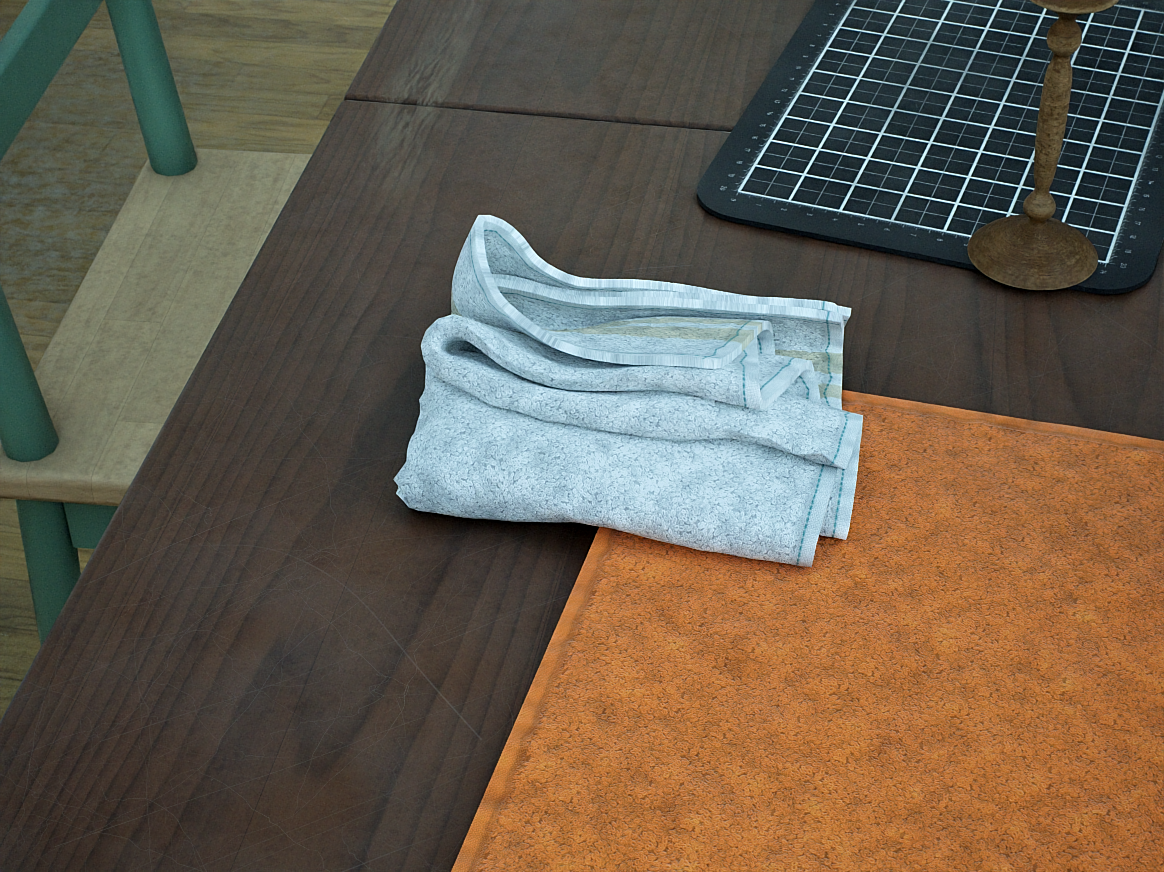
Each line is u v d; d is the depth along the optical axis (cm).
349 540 81.2
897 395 87.9
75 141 248.4
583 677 74.6
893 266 95.4
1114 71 108.5
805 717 72.9
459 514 81.0
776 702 73.5
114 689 75.0
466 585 79.1
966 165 101.5
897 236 96.7
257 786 71.3
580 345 82.8
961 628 76.2
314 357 90.6
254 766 72.1
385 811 70.4
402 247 97.2
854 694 73.8
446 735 73.1
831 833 68.8
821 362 87.3
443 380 83.5
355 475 84.3
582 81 109.2
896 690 73.9
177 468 84.8
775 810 69.6
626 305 87.1
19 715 74.1
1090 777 70.6
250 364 90.2
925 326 91.7
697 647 75.7
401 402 88.0
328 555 80.5
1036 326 91.6
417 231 98.2
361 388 88.8
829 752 71.6
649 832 69.0
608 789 70.5
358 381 89.2
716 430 79.5
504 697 74.5
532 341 84.3
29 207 237.1
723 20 114.3
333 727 73.4
